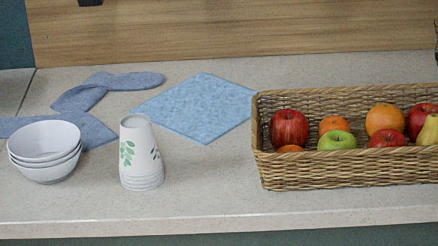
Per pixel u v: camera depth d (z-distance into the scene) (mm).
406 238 1629
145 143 1629
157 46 2094
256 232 1629
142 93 1988
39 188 1695
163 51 2100
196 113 1888
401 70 1999
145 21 2063
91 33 2081
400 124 1692
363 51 2091
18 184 1711
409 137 1721
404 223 1584
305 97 1771
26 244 1659
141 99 1965
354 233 1626
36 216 1618
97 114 1923
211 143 1791
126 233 1609
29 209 1638
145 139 1627
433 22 2043
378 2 2023
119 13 2055
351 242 1636
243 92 1951
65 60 2117
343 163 1585
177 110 1903
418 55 2056
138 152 1631
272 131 1715
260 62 2076
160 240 1644
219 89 1970
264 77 2012
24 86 2060
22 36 2108
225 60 2097
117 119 1898
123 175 1664
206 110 1896
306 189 1623
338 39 2072
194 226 1597
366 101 1890
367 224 1586
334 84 1963
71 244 1655
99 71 2048
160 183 1678
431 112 1687
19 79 2093
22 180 1722
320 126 1727
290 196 1619
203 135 1811
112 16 2059
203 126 1841
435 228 1617
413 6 2025
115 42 2091
